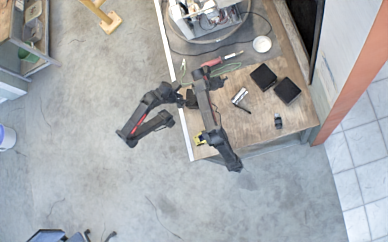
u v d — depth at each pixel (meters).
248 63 1.738
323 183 2.292
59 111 3.265
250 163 2.511
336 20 0.734
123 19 3.239
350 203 2.188
